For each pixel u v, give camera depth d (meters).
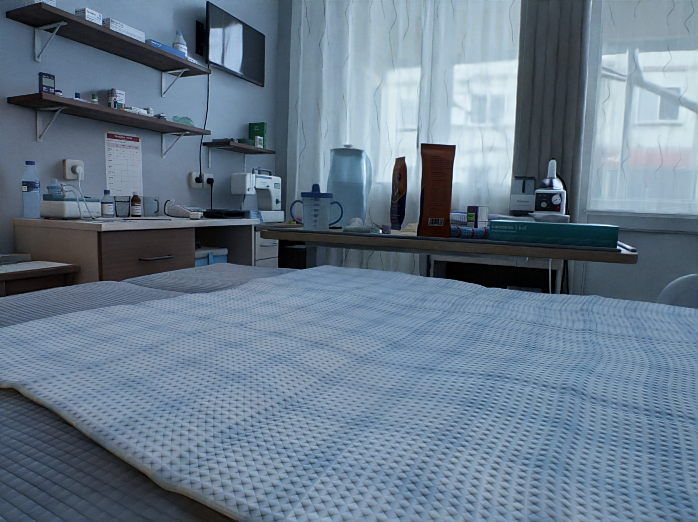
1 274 1.288
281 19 3.236
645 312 0.563
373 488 0.190
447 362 0.358
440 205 0.970
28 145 1.754
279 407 0.276
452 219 2.184
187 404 0.264
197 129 2.310
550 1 2.297
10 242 1.722
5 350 0.343
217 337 0.400
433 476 0.199
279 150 3.346
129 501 0.186
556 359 0.369
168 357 0.346
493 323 0.475
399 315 0.518
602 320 0.526
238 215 2.311
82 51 1.923
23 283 1.365
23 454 0.212
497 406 0.275
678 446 0.236
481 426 0.248
